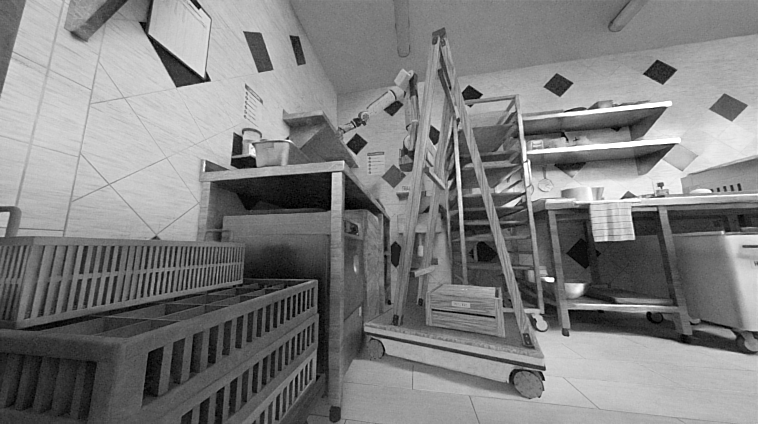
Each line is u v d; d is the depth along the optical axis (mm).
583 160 2134
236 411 381
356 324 1135
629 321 1683
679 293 1329
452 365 946
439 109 2525
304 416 554
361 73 2482
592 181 2134
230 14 1162
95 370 244
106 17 614
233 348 377
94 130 648
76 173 611
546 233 2143
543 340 1352
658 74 2160
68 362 243
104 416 223
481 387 901
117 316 384
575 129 2189
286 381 520
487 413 760
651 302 1356
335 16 1872
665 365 1056
